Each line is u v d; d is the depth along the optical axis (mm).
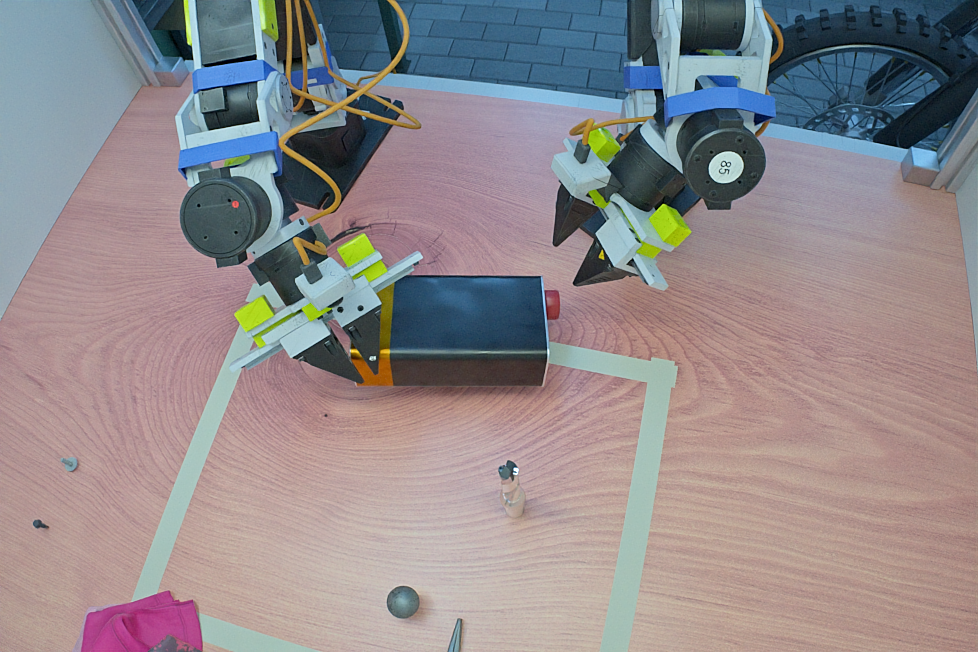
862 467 686
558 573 661
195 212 491
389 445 735
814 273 801
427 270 836
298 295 590
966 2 1244
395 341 658
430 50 2346
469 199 883
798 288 793
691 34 501
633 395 744
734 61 486
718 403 733
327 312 597
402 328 667
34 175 863
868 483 677
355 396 764
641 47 684
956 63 1248
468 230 860
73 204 935
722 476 695
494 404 750
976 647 585
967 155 790
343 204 894
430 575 667
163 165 955
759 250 821
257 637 645
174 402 774
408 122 956
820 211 843
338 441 740
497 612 646
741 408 728
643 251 586
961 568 624
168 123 997
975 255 769
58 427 766
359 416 752
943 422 700
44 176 882
